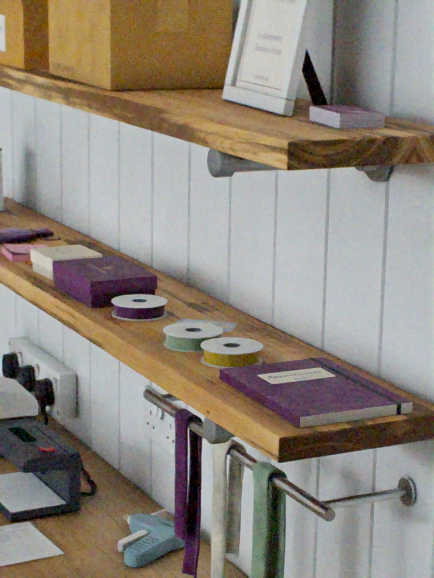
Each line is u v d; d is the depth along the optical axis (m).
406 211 1.776
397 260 1.805
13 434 2.544
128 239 2.545
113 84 2.000
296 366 1.855
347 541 1.984
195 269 2.318
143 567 2.279
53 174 2.840
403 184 1.776
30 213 2.910
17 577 2.233
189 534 2.143
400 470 1.848
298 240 2.018
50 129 2.829
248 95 1.841
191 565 2.146
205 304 2.216
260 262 2.123
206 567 2.284
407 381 1.813
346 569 1.994
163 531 2.351
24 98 2.942
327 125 1.681
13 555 2.307
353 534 1.967
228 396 1.771
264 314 2.128
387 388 1.818
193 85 2.050
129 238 2.541
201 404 1.800
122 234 2.566
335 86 1.891
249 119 1.721
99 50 2.020
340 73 1.877
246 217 2.147
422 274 1.760
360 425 1.680
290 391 1.752
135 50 2.001
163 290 2.298
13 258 2.476
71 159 2.747
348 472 1.962
